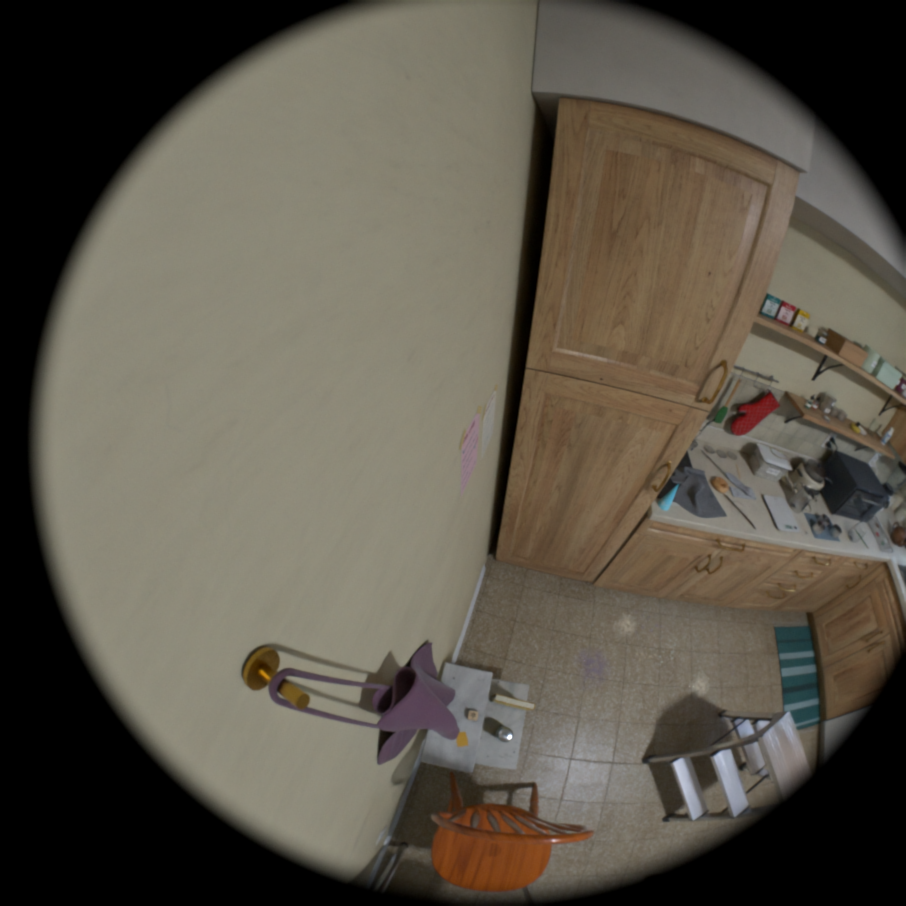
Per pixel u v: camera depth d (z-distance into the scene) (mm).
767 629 1431
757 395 1226
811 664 1140
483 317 544
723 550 1179
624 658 1423
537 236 945
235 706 123
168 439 91
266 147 84
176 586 96
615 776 929
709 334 671
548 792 895
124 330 60
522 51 287
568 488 1187
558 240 644
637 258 617
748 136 318
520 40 260
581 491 1178
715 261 553
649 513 1140
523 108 405
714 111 313
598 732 1123
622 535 1288
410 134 177
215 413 115
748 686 1171
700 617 1572
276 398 153
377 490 304
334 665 260
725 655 1357
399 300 257
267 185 97
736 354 671
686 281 610
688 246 556
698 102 314
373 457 282
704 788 764
